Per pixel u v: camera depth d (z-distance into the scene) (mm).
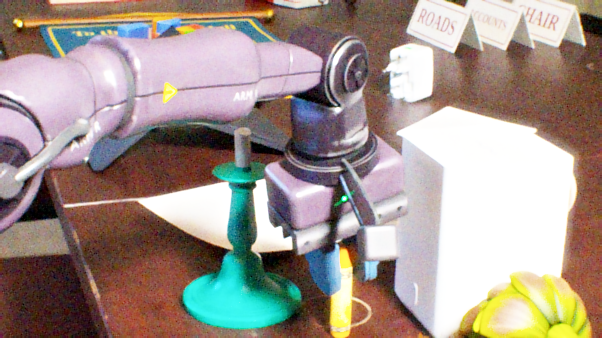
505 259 833
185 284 955
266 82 680
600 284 974
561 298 749
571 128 1456
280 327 880
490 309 738
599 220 1128
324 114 745
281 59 688
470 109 1538
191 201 1153
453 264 824
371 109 1526
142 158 1292
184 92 614
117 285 950
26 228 3058
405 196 806
